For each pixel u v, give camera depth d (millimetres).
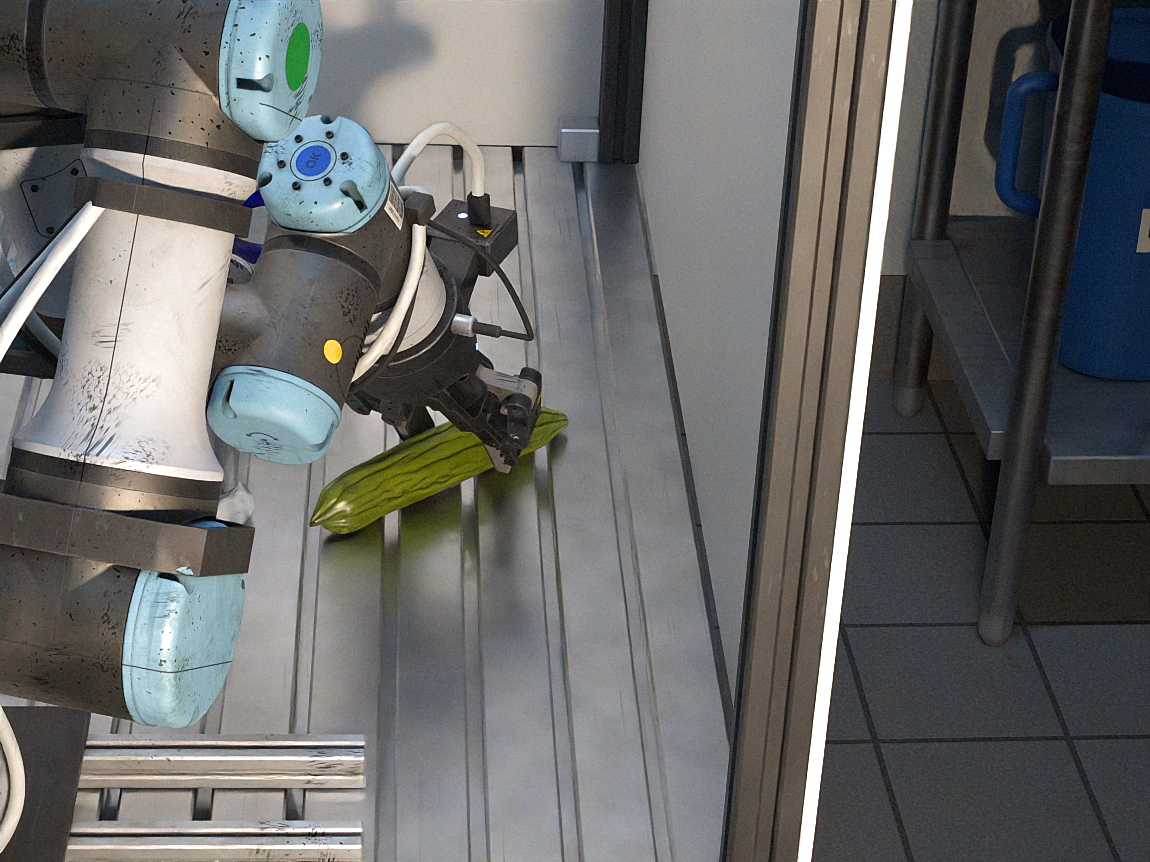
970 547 2861
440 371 1357
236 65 1030
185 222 1038
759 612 1030
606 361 1657
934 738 2556
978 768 2517
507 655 1353
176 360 1047
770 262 1200
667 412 1580
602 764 1277
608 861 1213
